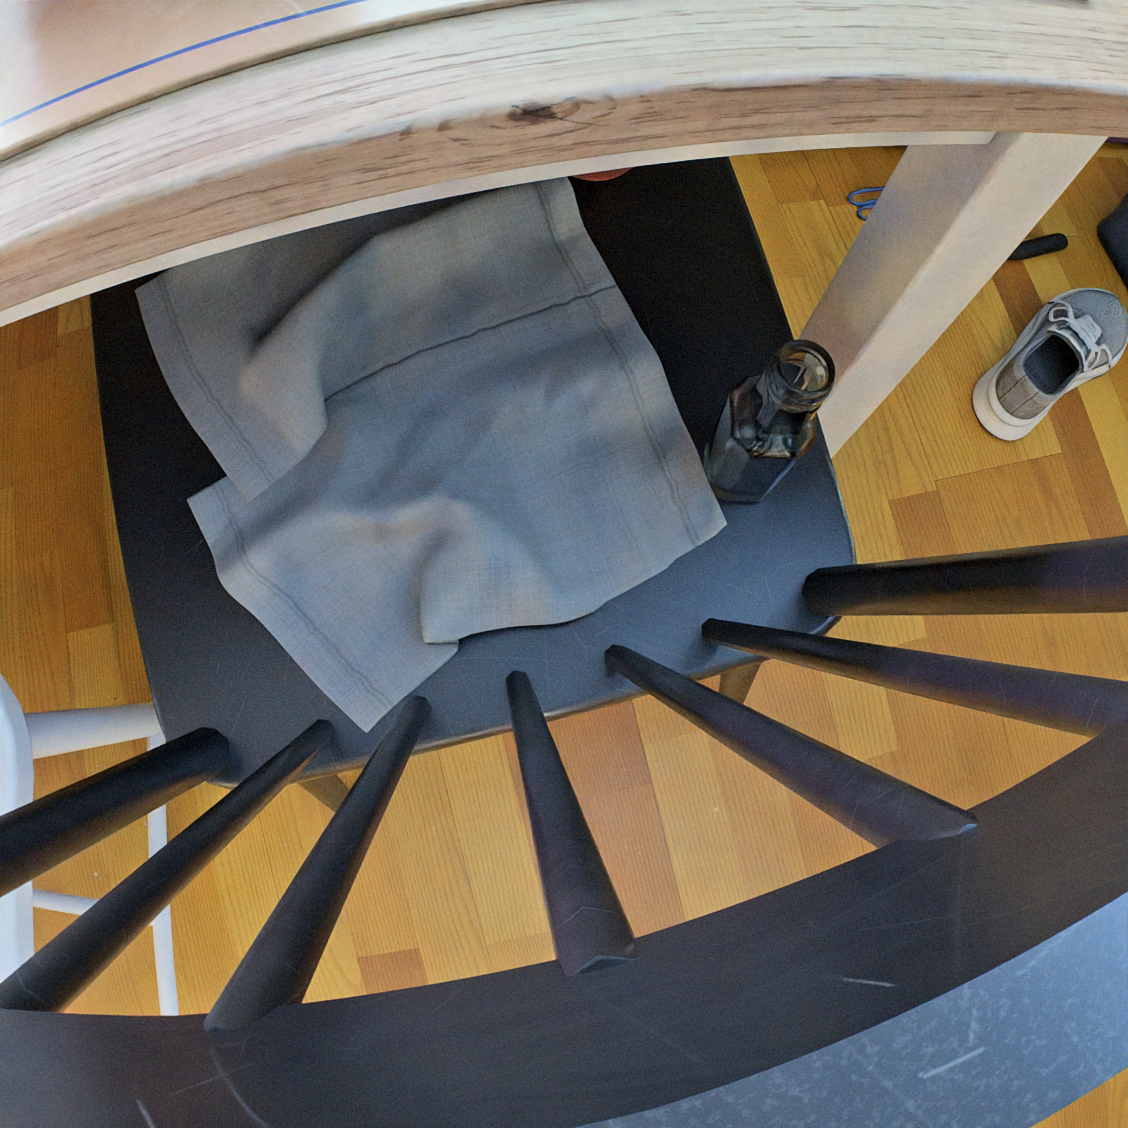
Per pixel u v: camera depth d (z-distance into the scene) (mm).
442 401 462
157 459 451
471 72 177
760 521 459
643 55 180
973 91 192
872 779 145
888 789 138
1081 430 984
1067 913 65
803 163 1052
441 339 471
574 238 492
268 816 834
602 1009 88
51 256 173
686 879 841
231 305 473
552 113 180
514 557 422
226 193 176
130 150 169
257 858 823
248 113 172
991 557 289
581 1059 73
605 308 482
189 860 213
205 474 451
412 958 808
